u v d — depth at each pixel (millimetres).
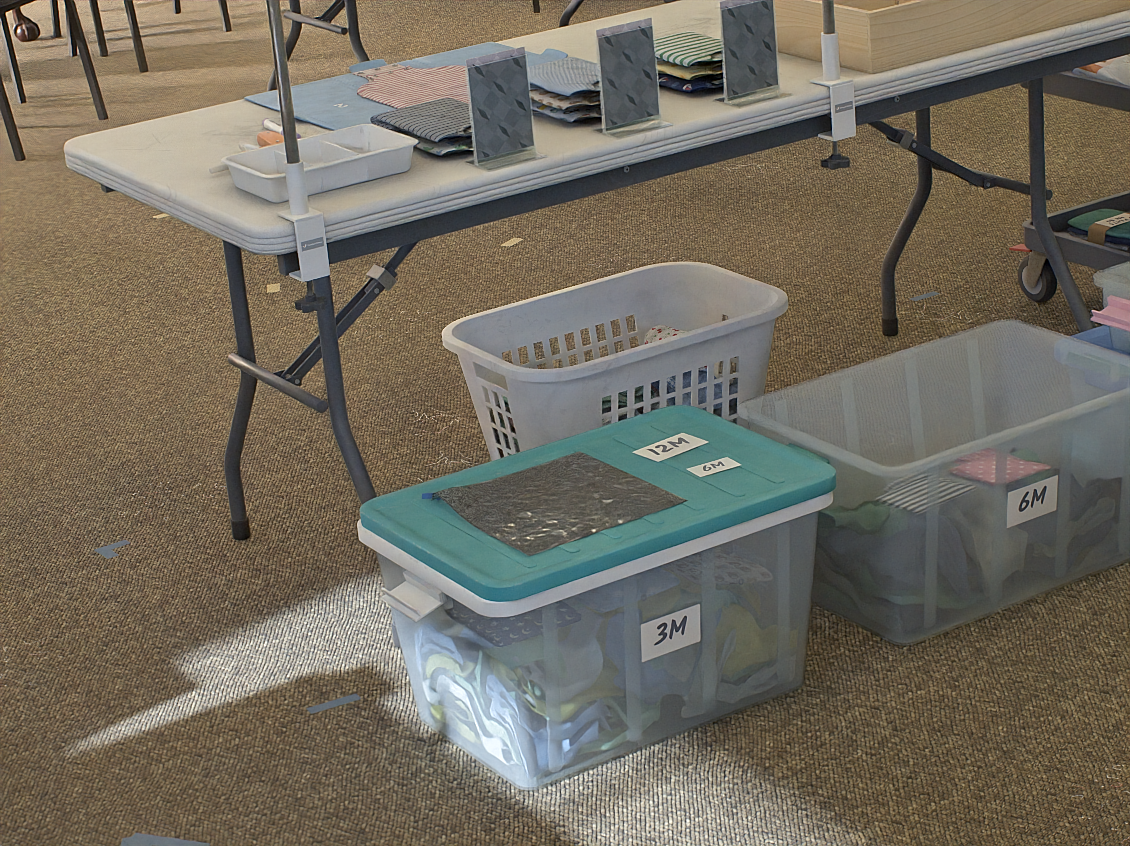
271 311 5829
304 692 4043
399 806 3682
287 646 4203
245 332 4376
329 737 3896
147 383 5451
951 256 5769
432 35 8326
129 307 5948
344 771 3793
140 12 9080
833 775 3656
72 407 5354
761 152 6698
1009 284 5557
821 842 3490
